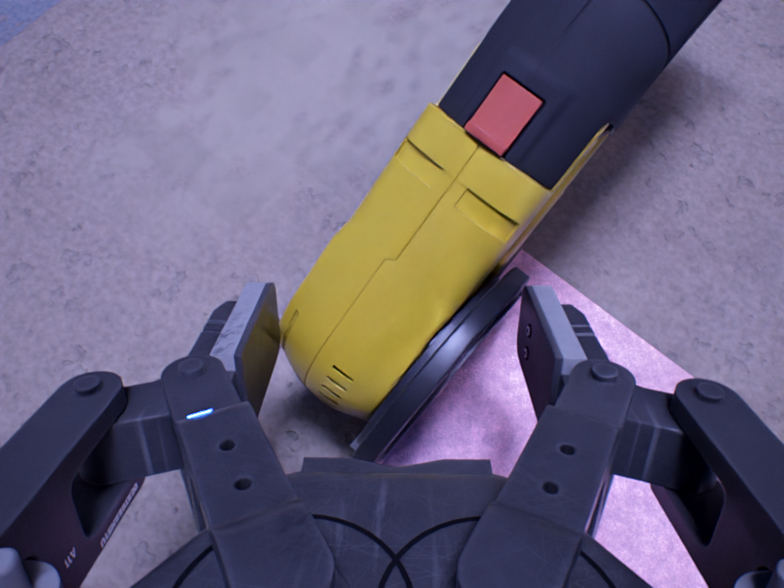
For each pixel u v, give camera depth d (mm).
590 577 79
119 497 114
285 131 255
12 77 260
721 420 106
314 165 251
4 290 229
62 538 97
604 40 126
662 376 223
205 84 261
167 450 118
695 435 106
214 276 234
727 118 266
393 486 93
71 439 100
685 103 267
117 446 114
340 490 92
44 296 229
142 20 272
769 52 279
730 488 96
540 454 91
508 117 131
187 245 237
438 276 143
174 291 231
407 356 150
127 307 228
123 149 250
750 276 241
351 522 87
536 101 129
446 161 138
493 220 138
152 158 249
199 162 250
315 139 254
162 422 115
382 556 82
